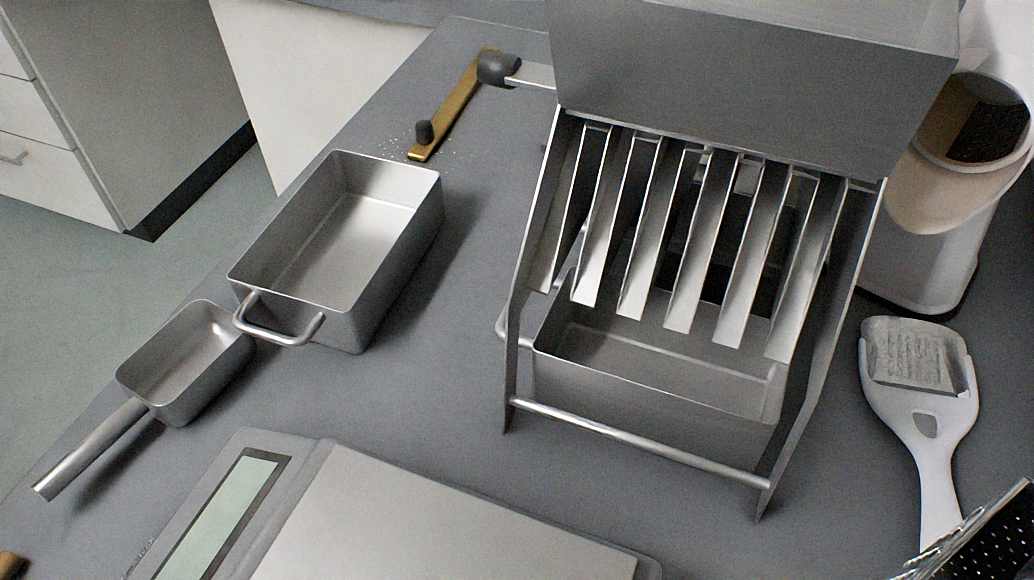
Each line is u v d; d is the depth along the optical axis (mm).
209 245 1925
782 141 373
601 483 490
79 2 1513
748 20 311
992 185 448
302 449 452
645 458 502
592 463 500
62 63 1517
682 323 431
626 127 453
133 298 1805
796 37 309
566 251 467
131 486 494
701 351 544
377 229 656
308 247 643
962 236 532
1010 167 446
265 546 402
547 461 502
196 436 519
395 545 388
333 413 531
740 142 387
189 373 554
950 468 474
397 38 1029
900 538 460
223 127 2038
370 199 683
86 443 481
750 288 424
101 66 1609
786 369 469
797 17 402
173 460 507
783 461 427
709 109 372
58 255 1911
